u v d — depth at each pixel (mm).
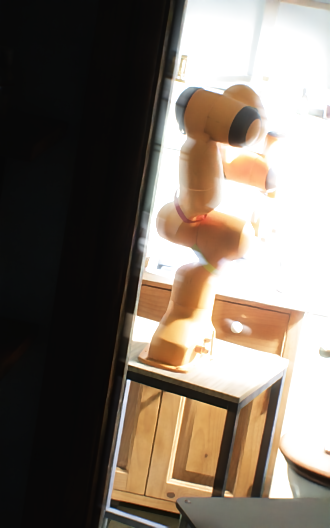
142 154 2019
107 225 2039
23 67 2016
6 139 1841
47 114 2027
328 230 4459
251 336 4204
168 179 4499
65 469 2137
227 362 3854
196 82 4539
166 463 4336
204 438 4301
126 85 1989
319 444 4092
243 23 4490
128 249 2054
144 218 2088
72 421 2117
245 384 3714
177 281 3780
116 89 1981
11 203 2065
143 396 4297
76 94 2013
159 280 4184
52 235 2067
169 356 3733
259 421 4259
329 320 4356
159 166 2086
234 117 3510
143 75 1982
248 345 4212
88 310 2072
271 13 4453
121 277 2062
